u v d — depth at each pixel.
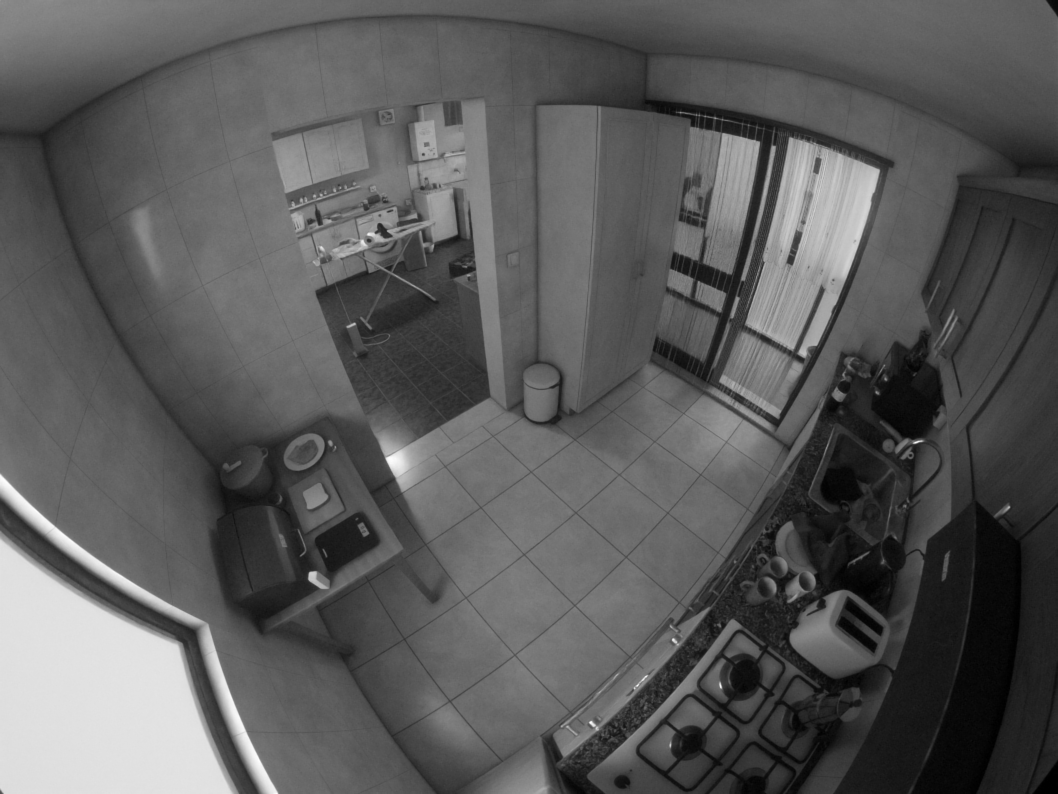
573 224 1.751
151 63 0.402
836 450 1.297
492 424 2.613
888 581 0.592
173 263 0.881
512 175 1.668
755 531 1.392
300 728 0.659
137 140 0.557
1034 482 0.142
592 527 1.992
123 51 0.250
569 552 1.884
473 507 2.120
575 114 1.365
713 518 1.956
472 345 3.007
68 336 0.495
